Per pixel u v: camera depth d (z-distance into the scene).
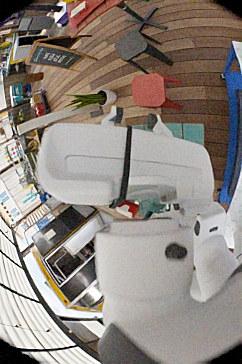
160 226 0.080
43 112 2.297
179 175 0.119
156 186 0.099
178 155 0.124
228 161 0.787
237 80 0.403
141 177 0.092
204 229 0.188
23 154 3.284
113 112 0.135
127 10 0.302
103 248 0.077
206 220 0.186
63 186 0.078
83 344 0.536
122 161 0.108
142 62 0.899
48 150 0.088
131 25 0.593
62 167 0.090
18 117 2.810
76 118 2.008
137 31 0.419
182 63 0.703
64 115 1.194
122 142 0.111
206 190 0.119
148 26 0.541
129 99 1.267
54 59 0.868
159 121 0.149
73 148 0.098
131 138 0.111
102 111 1.580
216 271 0.124
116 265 0.066
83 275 1.811
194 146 0.137
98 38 0.865
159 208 0.800
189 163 0.125
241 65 0.159
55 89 1.925
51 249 2.346
